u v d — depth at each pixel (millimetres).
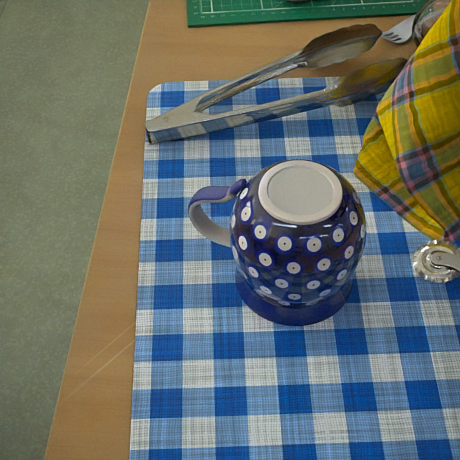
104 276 621
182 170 687
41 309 1525
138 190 675
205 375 565
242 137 711
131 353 579
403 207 657
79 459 530
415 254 626
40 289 1553
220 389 558
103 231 649
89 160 1764
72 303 1532
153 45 793
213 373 566
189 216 601
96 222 1655
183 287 612
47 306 1529
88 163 1759
